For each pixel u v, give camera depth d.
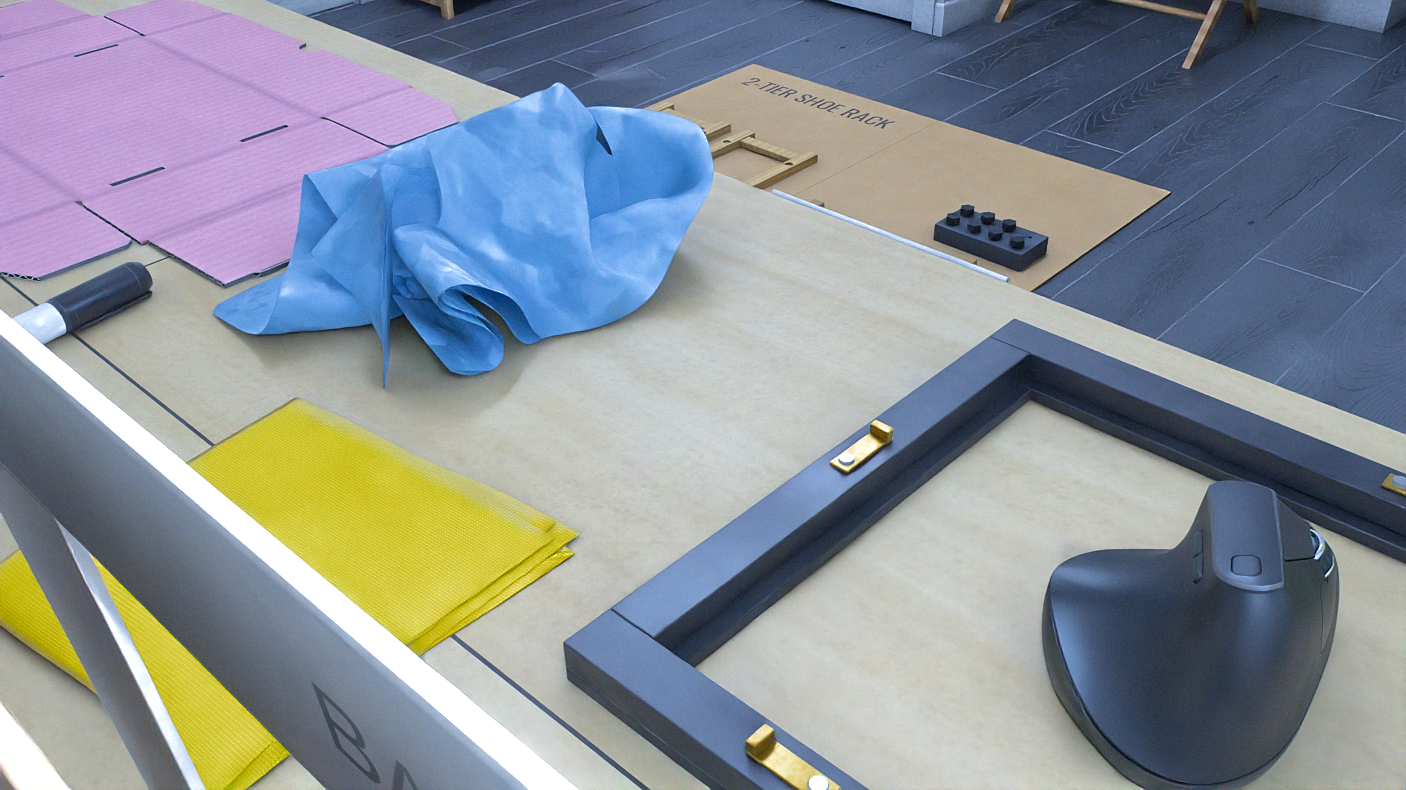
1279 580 0.342
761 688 0.417
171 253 0.671
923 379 0.564
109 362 0.588
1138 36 3.196
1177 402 0.515
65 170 0.759
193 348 0.597
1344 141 2.647
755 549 0.446
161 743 0.230
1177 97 2.862
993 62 3.065
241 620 0.136
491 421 0.544
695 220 0.696
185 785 0.234
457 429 0.540
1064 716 0.405
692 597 0.427
